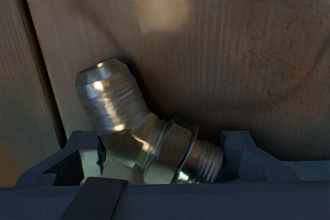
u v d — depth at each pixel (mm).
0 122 147
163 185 95
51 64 131
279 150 157
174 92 138
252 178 131
